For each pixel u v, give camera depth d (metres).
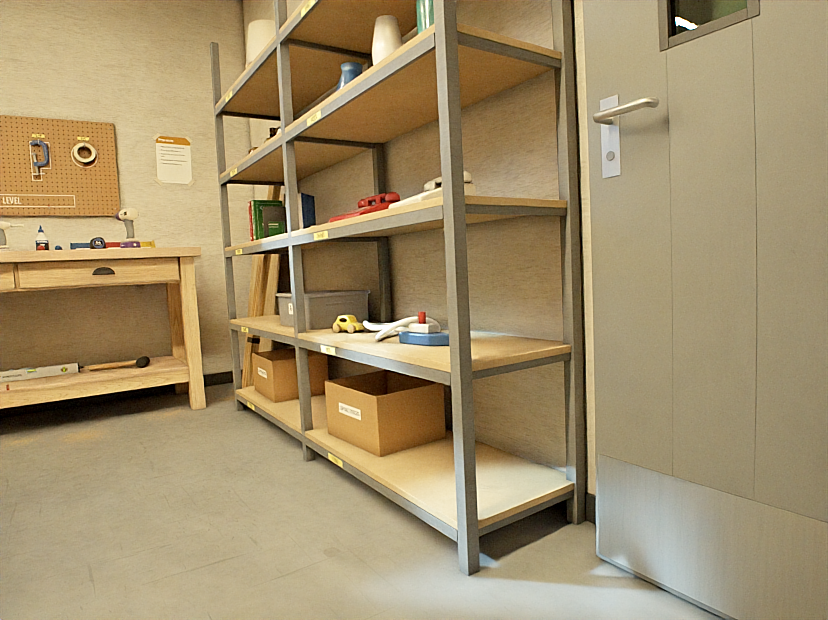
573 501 1.437
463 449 1.196
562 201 1.360
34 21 2.912
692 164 0.990
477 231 1.751
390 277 2.238
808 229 0.839
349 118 1.782
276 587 1.210
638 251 1.102
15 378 2.680
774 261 0.886
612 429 1.194
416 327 1.544
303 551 1.368
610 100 1.122
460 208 1.164
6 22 2.838
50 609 1.142
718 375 0.983
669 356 1.064
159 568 1.306
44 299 3.007
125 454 2.199
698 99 0.968
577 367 1.406
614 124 1.119
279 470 1.952
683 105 0.993
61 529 1.530
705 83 0.954
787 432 0.890
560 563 1.253
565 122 1.351
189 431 2.502
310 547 1.387
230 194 3.583
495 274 1.697
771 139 0.872
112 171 3.158
